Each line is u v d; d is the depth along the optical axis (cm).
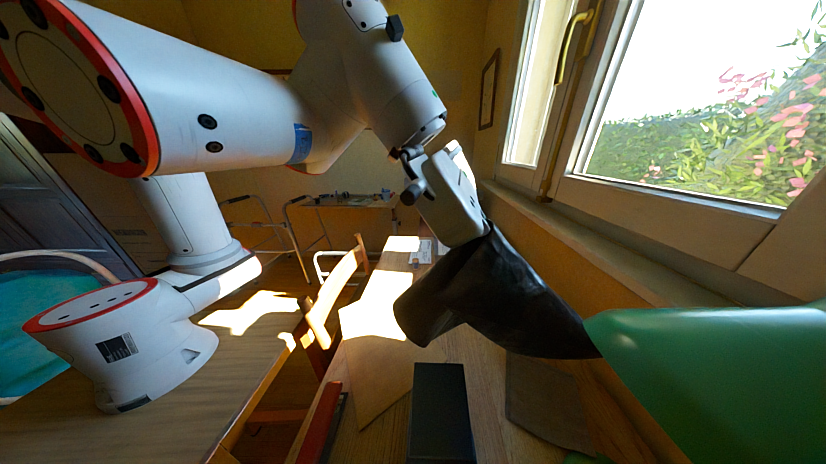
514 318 21.1
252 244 174.2
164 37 9.8
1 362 84.7
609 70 39.4
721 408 7.6
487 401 35.3
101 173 115.8
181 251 39.0
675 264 28.3
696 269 26.2
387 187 175.8
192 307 39.8
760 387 7.6
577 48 43.1
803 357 7.8
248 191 170.3
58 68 8.2
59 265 153.0
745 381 7.9
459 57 134.0
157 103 8.7
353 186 176.4
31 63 8.4
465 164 28.4
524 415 33.2
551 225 45.2
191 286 39.2
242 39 134.2
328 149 20.4
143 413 34.0
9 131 111.3
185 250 39.0
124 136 9.0
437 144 158.5
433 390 31.6
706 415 7.7
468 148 159.1
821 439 6.5
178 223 36.8
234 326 49.6
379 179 172.8
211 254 41.7
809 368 7.5
